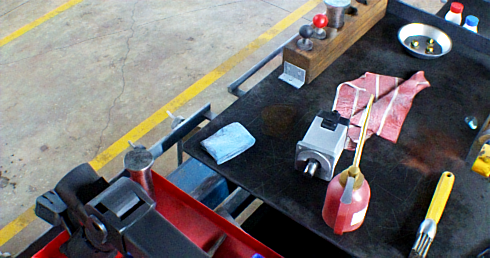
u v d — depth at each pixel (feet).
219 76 9.514
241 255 3.222
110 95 9.144
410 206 3.450
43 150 8.201
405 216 3.392
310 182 3.603
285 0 11.377
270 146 3.840
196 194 3.567
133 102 9.018
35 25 10.725
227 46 10.160
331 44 4.344
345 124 3.636
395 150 3.814
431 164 3.716
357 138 3.877
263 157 3.764
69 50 10.086
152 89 9.260
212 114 4.342
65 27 10.657
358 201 3.131
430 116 4.074
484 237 3.259
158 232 2.024
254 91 4.265
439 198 3.391
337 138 3.548
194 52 10.022
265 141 3.875
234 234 3.293
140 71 9.615
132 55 9.957
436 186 3.570
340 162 3.732
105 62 9.808
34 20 10.862
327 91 4.272
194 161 3.778
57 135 8.442
